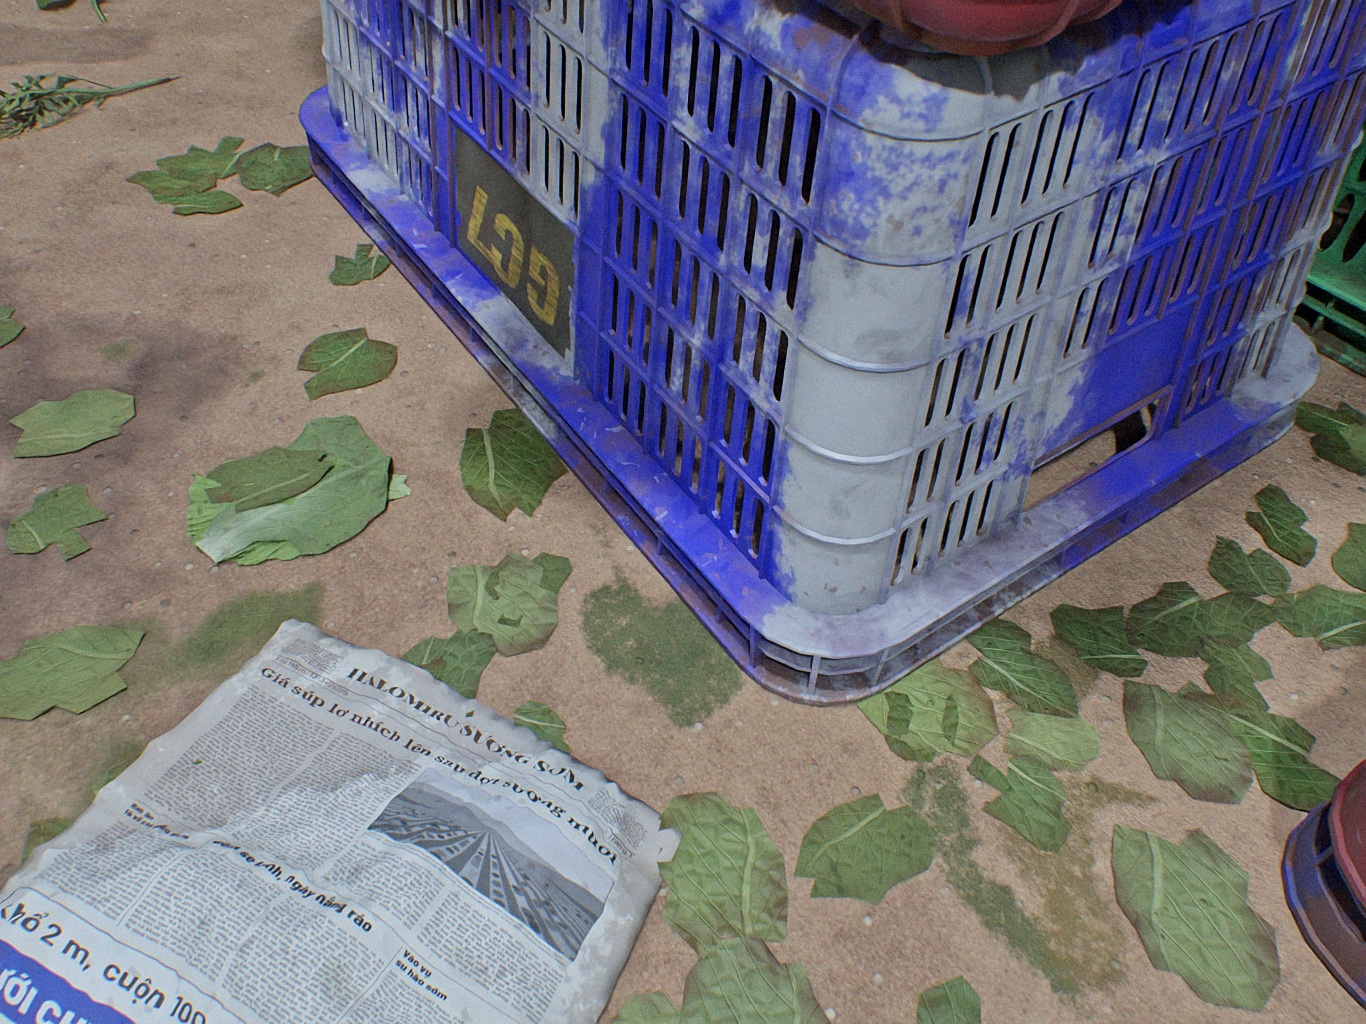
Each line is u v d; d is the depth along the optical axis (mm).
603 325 636
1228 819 547
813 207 447
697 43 1109
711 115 1020
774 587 575
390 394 741
